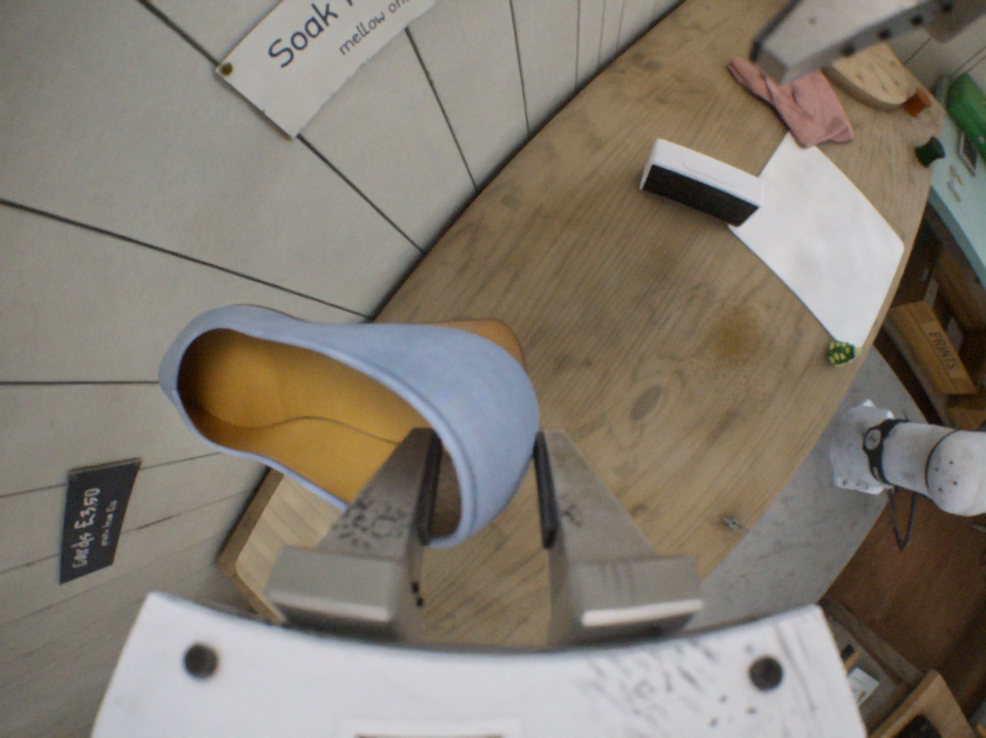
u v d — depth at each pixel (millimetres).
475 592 491
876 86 345
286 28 147
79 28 58
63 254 126
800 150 411
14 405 130
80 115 89
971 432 239
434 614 500
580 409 471
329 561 59
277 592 52
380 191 351
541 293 478
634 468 460
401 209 404
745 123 428
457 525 101
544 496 87
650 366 457
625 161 460
